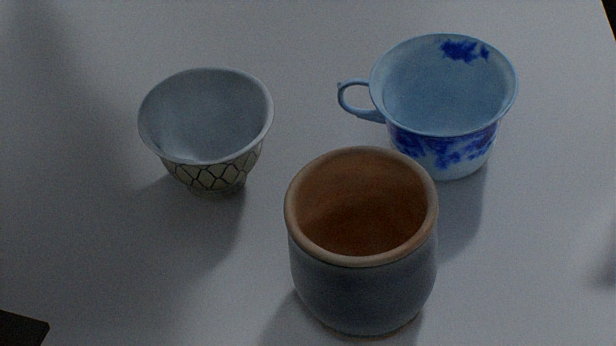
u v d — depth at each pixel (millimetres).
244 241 883
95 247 888
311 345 827
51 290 868
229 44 1002
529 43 981
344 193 835
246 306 850
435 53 904
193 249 881
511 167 907
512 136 925
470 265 858
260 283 860
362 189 834
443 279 852
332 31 1003
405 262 770
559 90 949
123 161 935
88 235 895
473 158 876
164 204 908
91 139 950
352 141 932
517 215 881
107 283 869
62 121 964
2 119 969
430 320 833
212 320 845
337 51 989
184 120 913
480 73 901
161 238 889
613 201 882
